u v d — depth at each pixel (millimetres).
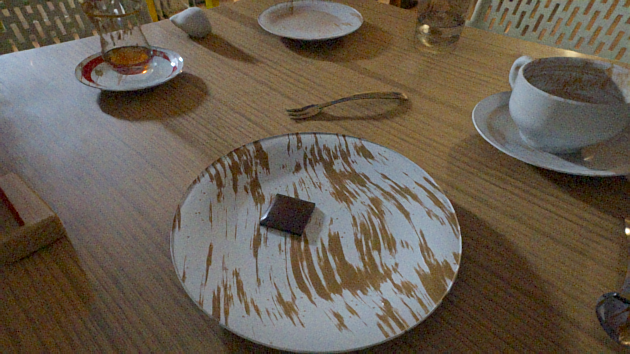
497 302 274
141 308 267
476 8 1098
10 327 261
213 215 311
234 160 354
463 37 611
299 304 257
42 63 522
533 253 305
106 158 383
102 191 349
